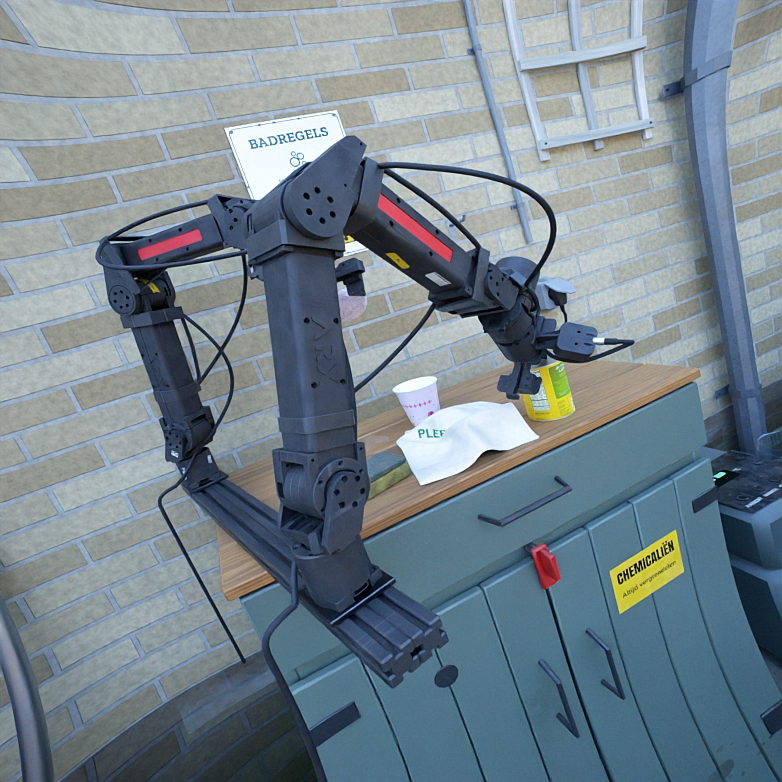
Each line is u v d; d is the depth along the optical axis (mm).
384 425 986
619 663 813
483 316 624
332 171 400
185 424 791
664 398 785
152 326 747
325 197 394
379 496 672
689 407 808
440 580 657
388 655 347
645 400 767
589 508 746
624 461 764
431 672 668
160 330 759
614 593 790
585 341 621
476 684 701
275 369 422
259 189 953
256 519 645
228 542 665
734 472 1182
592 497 746
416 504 630
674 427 800
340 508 393
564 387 757
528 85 1146
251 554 595
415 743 671
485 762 721
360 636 374
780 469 1146
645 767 845
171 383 775
